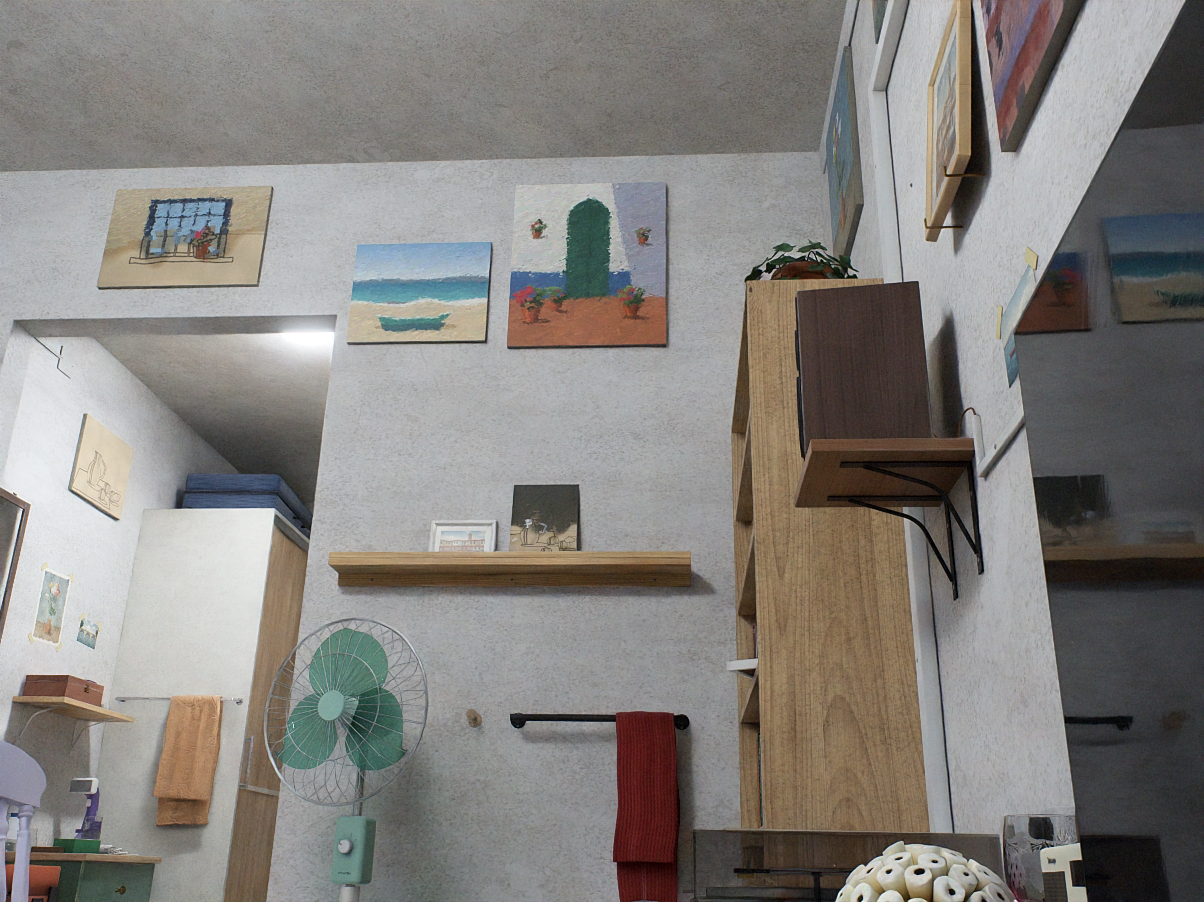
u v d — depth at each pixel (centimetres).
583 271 325.5
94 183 351.0
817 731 193.0
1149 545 57.0
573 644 287.2
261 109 323.7
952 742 175.5
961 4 160.2
